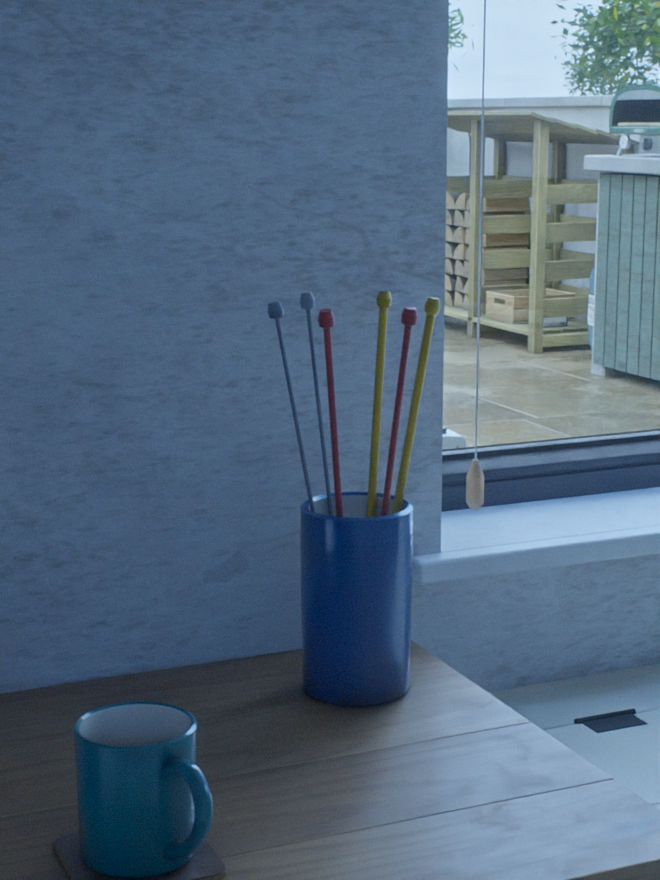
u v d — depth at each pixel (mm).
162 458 1444
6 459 1384
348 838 1108
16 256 1353
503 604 1629
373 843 1100
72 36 1337
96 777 1024
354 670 1342
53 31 1330
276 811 1150
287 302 1465
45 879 1049
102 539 1435
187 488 1459
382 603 1334
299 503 1510
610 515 1726
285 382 1479
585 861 1074
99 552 1436
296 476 1503
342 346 1496
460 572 1564
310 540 1339
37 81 1332
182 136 1393
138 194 1387
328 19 1428
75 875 1042
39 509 1405
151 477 1443
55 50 1333
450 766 1230
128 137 1373
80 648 1447
